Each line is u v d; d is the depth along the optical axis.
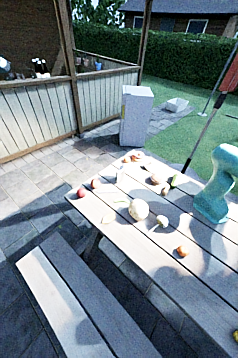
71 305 0.795
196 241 0.778
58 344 1.004
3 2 2.889
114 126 3.212
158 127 3.327
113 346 0.711
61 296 0.817
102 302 0.811
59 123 2.322
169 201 0.955
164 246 0.747
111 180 1.043
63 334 0.726
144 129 2.450
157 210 0.895
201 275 0.670
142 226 0.815
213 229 0.838
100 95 2.659
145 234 0.786
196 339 1.067
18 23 3.133
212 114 1.541
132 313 1.124
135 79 3.135
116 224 0.813
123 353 0.700
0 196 1.761
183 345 1.042
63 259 0.941
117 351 0.702
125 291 1.210
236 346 0.537
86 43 8.558
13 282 1.207
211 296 0.622
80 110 2.453
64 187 1.928
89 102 2.548
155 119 3.619
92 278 0.882
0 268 1.268
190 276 0.664
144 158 1.249
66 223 1.583
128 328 0.752
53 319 0.757
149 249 0.732
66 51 1.888
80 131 2.679
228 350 0.529
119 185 1.016
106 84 2.629
